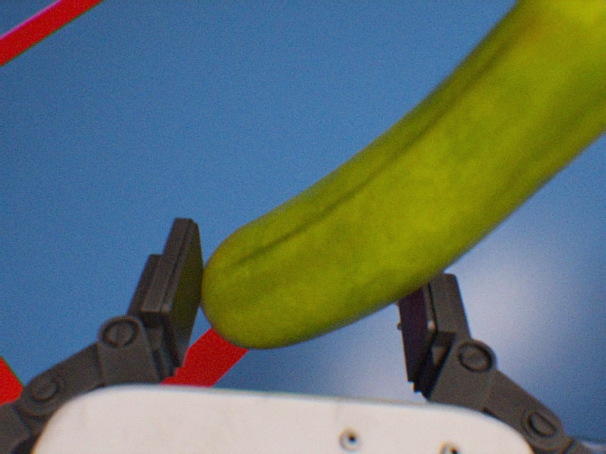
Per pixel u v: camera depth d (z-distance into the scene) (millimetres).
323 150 442
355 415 98
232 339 172
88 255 407
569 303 385
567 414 353
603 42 78
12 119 462
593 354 369
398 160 110
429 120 104
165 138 450
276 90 469
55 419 97
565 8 79
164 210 422
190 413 97
